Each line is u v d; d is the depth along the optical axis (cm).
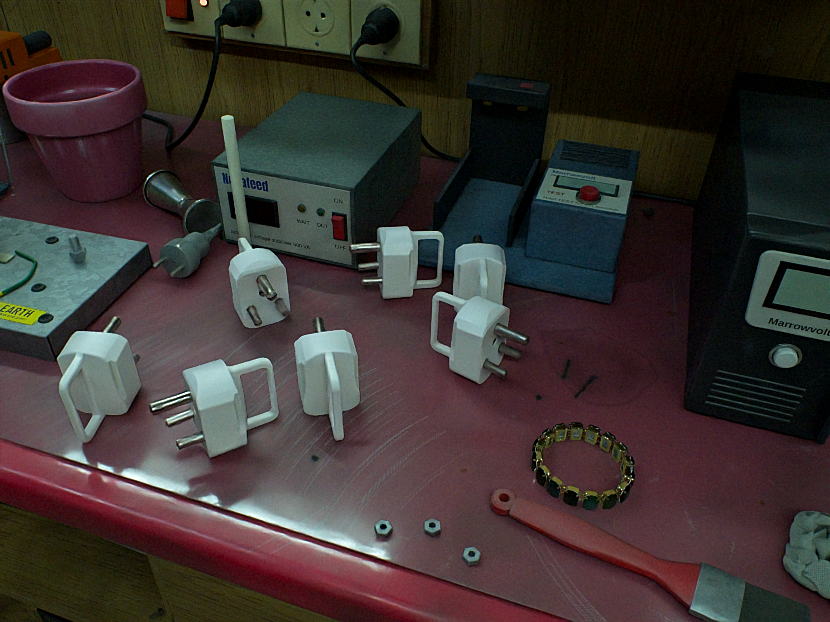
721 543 46.1
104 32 96.4
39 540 89.2
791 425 52.7
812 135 57.8
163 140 93.4
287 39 84.3
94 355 50.2
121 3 92.9
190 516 47.0
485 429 53.7
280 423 53.8
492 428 53.8
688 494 49.2
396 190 76.4
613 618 41.9
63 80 81.1
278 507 47.7
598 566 44.6
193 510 47.4
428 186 84.6
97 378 51.4
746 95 64.7
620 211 65.5
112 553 88.0
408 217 78.7
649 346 61.8
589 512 47.9
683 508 48.3
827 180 51.4
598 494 47.4
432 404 55.7
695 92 76.1
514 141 79.6
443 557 44.9
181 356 59.6
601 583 43.7
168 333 61.9
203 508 47.5
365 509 47.7
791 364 49.0
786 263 45.2
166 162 88.3
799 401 51.2
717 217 60.7
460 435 53.1
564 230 67.4
